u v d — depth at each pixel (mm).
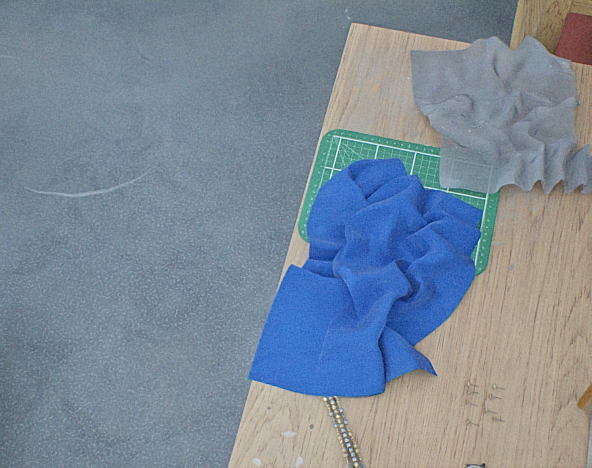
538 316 1209
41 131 2322
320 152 1323
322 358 1176
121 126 2326
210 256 2159
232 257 2157
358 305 1197
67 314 2097
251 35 2452
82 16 2487
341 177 1276
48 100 2364
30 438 1969
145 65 2411
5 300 2115
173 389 2015
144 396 2008
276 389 1168
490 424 1145
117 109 2349
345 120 1351
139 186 2247
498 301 1219
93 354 2053
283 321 1208
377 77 1385
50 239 2184
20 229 2197
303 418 1151
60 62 2419
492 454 1128
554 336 1196
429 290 1202
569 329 1200
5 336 2075
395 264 1203
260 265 2147
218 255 2160
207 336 2069
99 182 2253
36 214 2215
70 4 2507
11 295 2120
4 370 2039
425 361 1167
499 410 1153
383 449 1133
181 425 1978
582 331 1199
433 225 1229
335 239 1258
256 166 2268
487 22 2462
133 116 2339
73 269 2148
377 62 1398
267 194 2232
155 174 2261
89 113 2345
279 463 1126
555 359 1182
